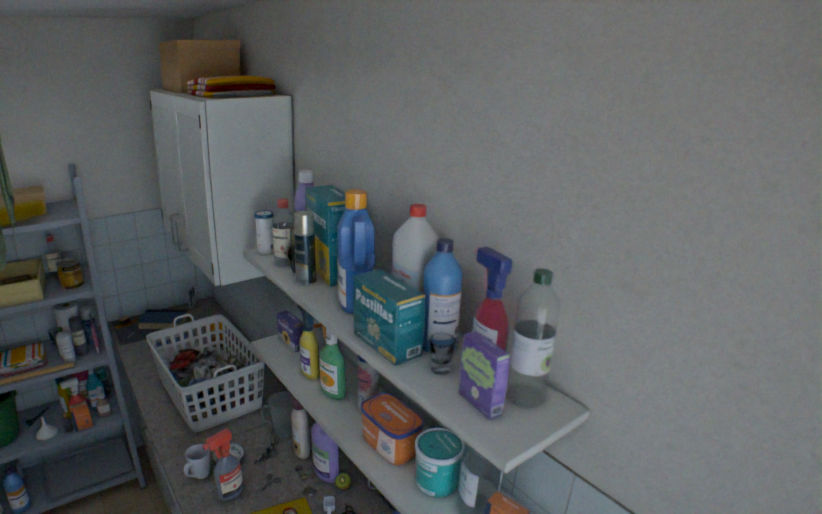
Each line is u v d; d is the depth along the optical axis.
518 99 0.982
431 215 1.267
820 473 0.655
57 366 2.310
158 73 2.530
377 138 1.390
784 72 0.609
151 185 2.683
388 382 1.573
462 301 1.234
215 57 1.932
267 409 2.120
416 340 1.116
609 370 0.927
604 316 0.917
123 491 2.709
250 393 2.052
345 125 1.509
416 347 1.124
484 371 0.927
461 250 1.203
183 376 2.187
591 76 0.844
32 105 2.225
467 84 1.084
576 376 0.993
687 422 0.812
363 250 1.258
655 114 0.767
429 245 1.161
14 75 2.146
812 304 0.633
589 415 0.982
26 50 2.145
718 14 0.658
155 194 2.710
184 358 2.287
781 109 0.621
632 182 0.823
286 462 1.836
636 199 0.823
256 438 1.948
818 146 0.595
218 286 2.952
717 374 0.758
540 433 0.903
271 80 1.738
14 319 2.431
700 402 0.788
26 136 2.248
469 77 1.075
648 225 0.814
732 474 0.759
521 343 0.937
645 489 0.900
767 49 0.619
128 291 2.761
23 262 2.336
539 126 0.955
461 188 1.163
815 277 0.624
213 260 1.754
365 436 1.364
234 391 2.056
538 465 1.110
